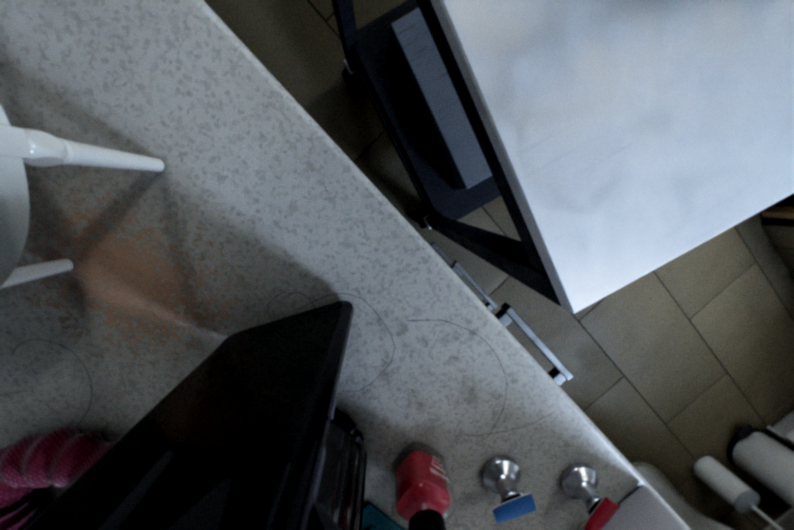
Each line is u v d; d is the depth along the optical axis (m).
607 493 0.213
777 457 1.130
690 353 1.152
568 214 0.217
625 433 1.202
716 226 0.229
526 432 0.197
